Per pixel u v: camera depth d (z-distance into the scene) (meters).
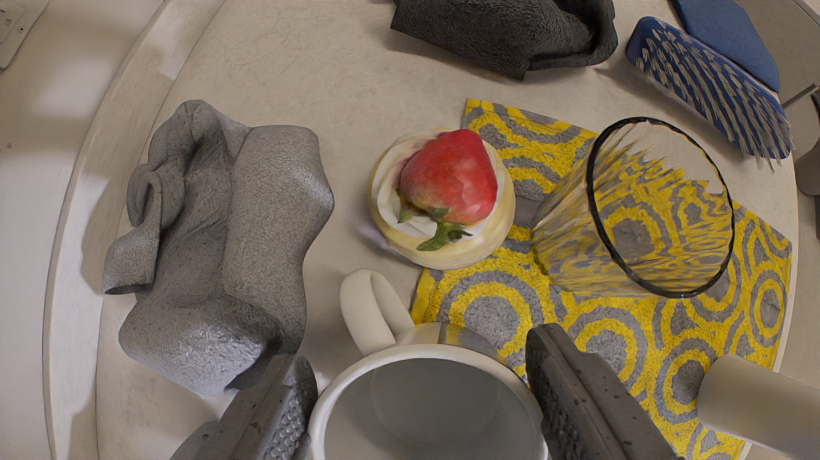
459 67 0.186
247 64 0.227
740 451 0.129
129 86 0.205
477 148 0.126
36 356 0.215
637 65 0.140
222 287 0.224
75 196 0.205
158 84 0.232
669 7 0.126
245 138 0.209
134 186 0.239
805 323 0.606
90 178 0.213
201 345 0.171
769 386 0.087
